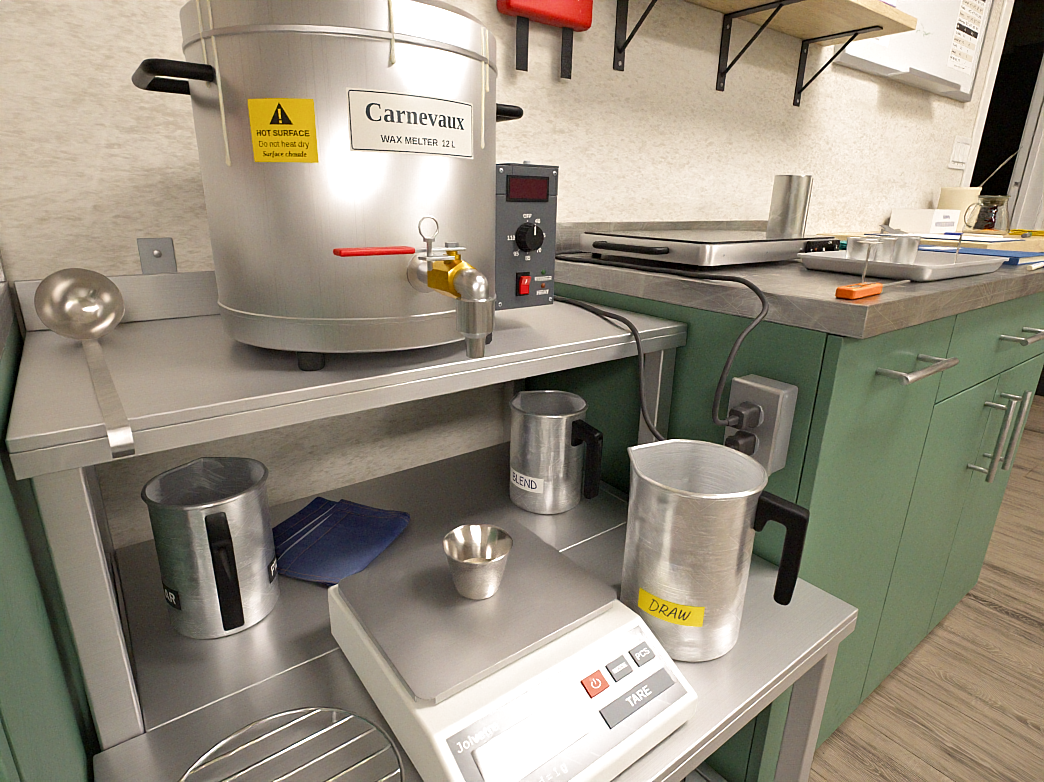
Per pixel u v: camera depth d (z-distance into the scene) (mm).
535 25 1021
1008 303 1024
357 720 539
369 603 572
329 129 502
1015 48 4299
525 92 1043
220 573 566
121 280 745
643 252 944
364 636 545
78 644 473
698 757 533
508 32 994
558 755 462
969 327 931
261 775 487
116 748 507
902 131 1925
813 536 768
